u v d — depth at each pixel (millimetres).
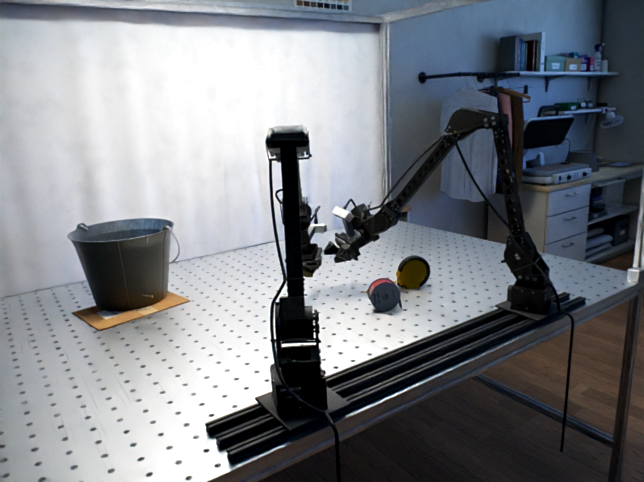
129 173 1944
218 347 1328
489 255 1999
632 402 2446
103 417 1039
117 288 1558
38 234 1804
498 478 2000
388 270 1877
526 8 4093
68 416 1047
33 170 1760
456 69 3753
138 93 1913
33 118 1733
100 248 1502
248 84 2160
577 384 2626
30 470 888
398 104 3488
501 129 1352
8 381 1198
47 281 1848
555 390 2583
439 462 2108
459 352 1199
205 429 986
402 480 2017
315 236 2418
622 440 1826
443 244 2183
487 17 3847
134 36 1870
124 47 1852
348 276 1832
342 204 2549
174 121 2006
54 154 1790
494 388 2274
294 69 2262
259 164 2260
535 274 1378
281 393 960
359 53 2446
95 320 1529
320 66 2335
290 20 2210
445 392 2617
